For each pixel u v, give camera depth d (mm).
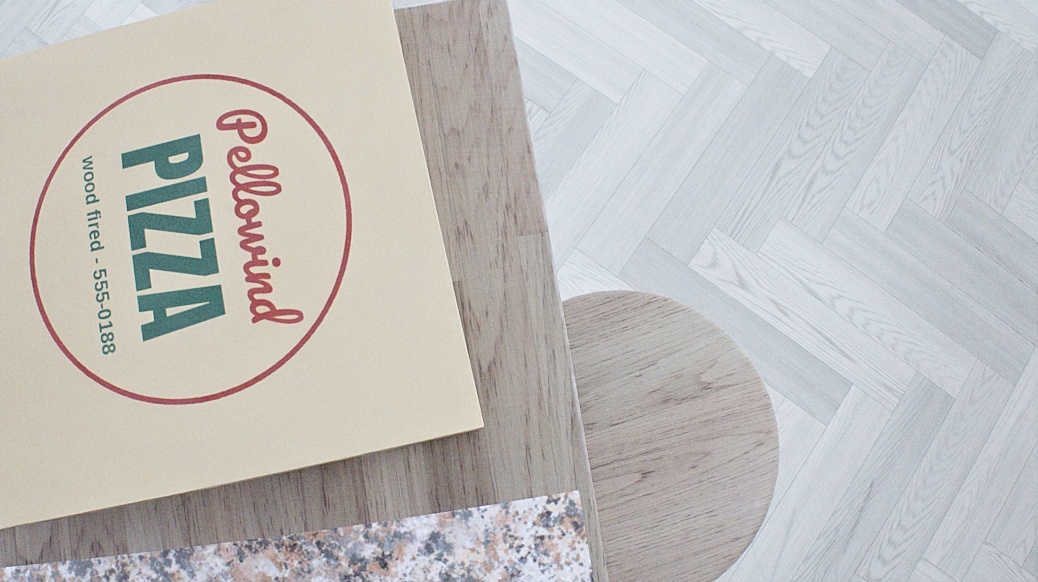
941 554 1424
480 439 577
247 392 537
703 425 838
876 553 1426
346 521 564
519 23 1648
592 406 843
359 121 578
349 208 564
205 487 524
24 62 590
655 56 1633
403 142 575
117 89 584
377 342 545
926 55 1640
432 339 545
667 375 849
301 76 586
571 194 1570
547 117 1604
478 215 611
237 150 574
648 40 1641
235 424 533
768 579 1418
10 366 540
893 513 1442
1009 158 1592
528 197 615
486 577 556
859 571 1420
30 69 588
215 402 536
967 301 1527
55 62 590
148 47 592
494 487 570
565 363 588
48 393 536
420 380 539
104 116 580
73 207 565
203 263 556
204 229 561
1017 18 1663
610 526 817
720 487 824
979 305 1525
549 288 600
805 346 1508
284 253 558
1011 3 1671
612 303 863
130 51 591
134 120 579
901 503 1445
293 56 589
